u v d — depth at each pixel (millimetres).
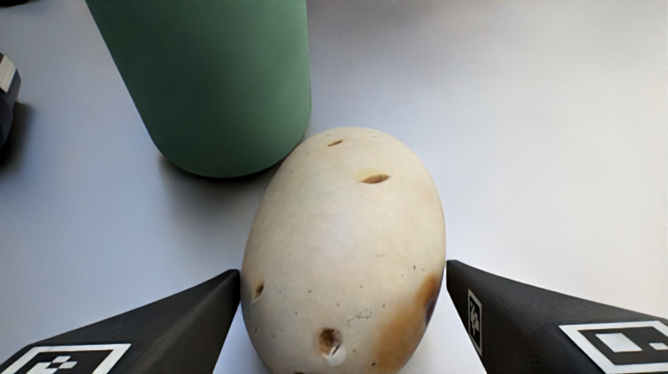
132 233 211
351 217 146
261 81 177
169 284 200
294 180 159
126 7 145
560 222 213
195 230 212
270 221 155
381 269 142
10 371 84
